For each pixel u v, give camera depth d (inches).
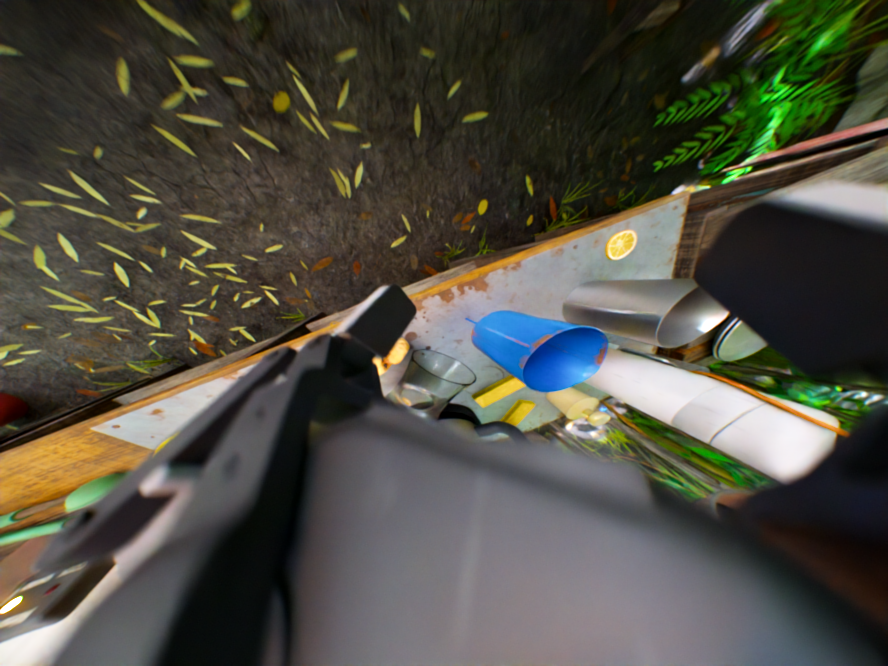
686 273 12.68
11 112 20.52
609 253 10.46
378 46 24.03
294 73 23.53
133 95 21.71
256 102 23.90
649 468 97.47
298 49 22.79
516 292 10.42
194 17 20.38
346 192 29.90
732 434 7.30
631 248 10.65
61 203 24.10
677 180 40.72
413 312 3.50
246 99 23.62
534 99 29.84
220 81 22.59
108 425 8.76
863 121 35.87
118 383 35.14
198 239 28.49
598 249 10.33
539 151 33.23
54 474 9.32
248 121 24.45
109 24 19.52
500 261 9.85
